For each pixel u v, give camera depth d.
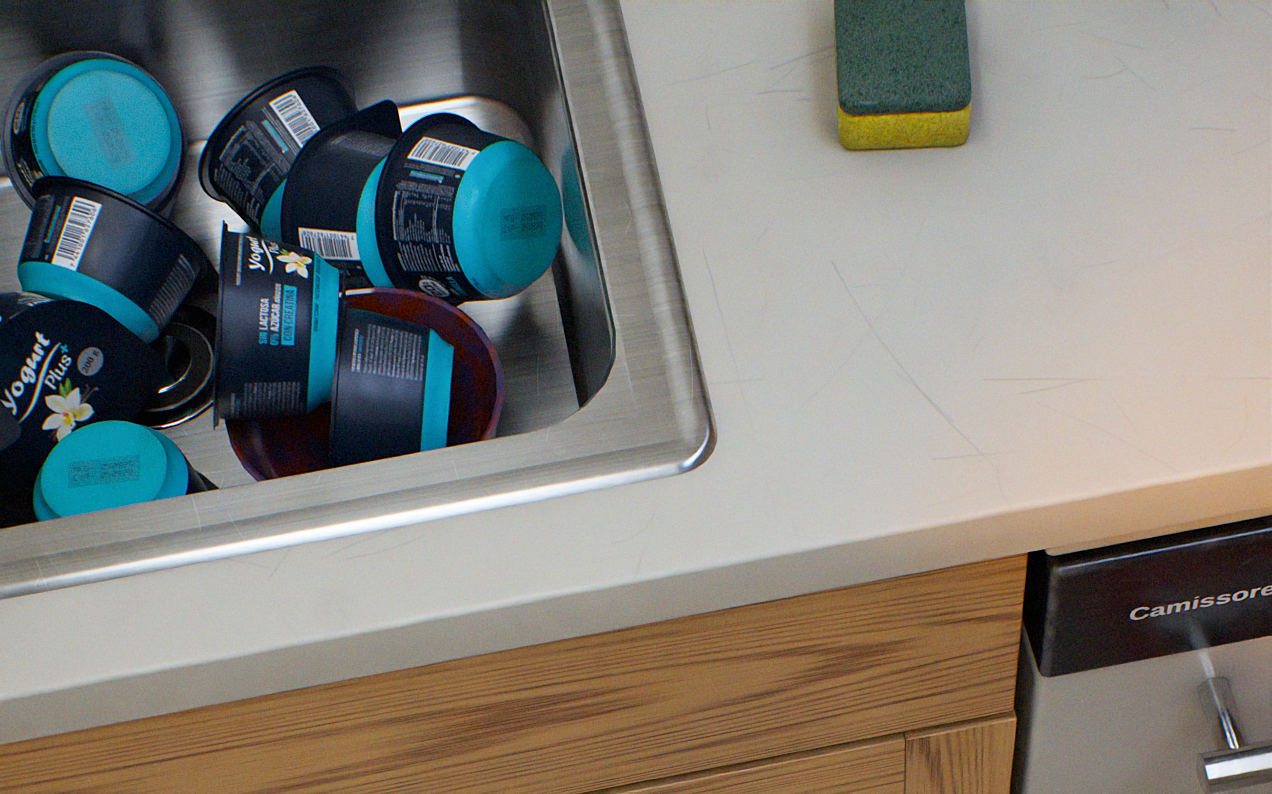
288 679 1.107
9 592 1.101
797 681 1.212
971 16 1.251
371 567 1.102
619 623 1.119
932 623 1.191
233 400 1.246
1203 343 1.142
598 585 1.092
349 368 1.257
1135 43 1.237
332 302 1.246
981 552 1.126
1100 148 1.204
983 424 1.125
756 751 1.263
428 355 1.274
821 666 1.205
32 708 1.088
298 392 1.251
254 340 1.227
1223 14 1.244
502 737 1.205
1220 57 1.230
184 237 1.351
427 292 1.337
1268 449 1.111
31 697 1.081
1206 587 1.205
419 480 1.121
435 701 1.166
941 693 1.249
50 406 1.324
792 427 1.129
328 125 1.348
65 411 1.332
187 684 1.095
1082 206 1.186
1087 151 1.203
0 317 1.297
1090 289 1.161
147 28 1.403
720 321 1.162
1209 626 1.237
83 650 1.087
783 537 1.100
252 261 1.232
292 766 1.191
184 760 1.168
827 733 1.261
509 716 1.189
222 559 1.108
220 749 1.166
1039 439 1.120
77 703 1.091
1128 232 1.177
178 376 1.387
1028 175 1.197
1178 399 1.127
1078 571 1.172
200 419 1.376
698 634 1.160
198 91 1.445
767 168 1.207
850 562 1.113
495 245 1.304
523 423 1.364
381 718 1.169
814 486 1.112
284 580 1.100
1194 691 1.299
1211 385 1.130
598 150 1.215
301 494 1.120
